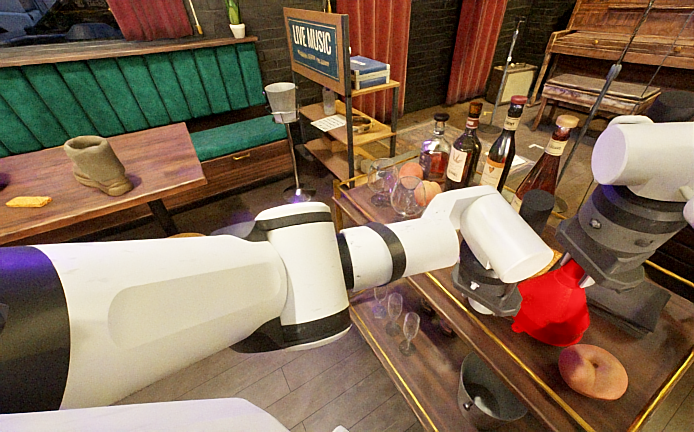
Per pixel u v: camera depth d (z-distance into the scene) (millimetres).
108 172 1002
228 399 77
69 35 3515
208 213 2159
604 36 2873
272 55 2442
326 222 282
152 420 58
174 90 2123
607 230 360
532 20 3776
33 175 1189
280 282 241
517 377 492
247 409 69
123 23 1818
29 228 935
